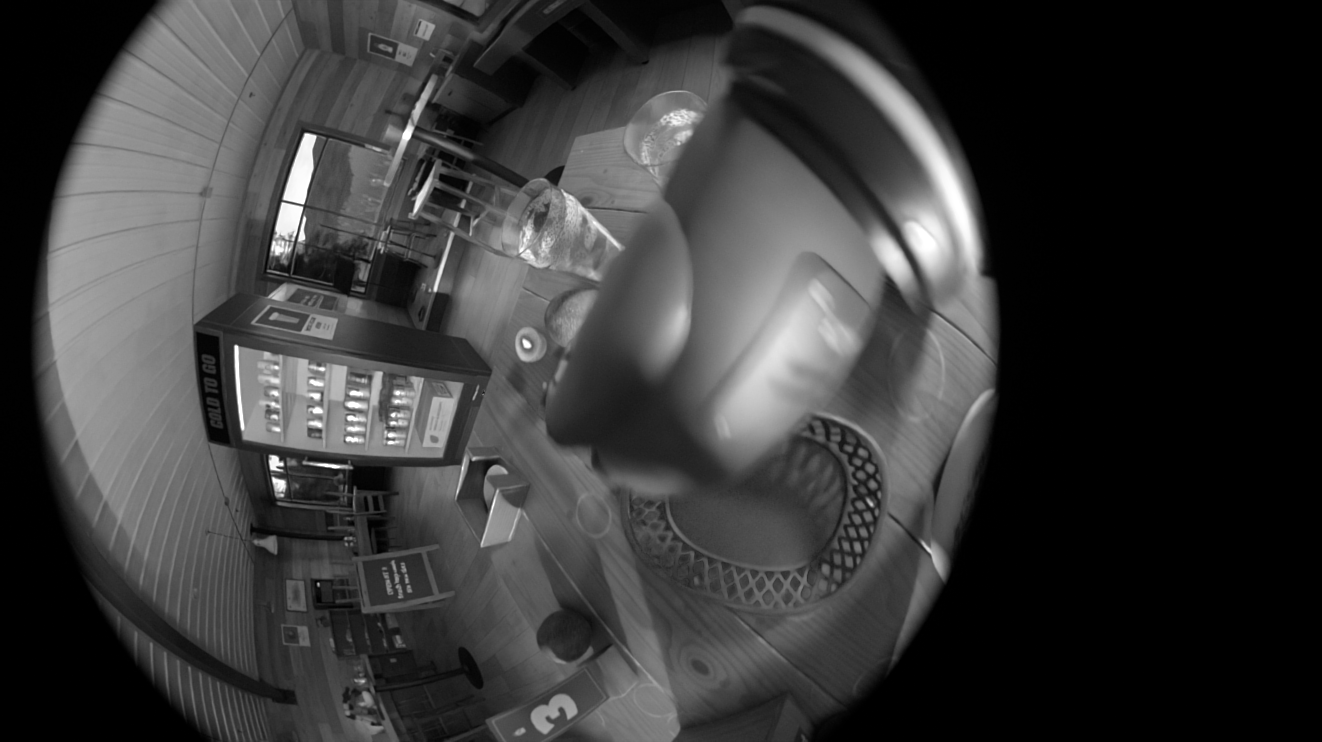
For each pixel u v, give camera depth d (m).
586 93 1.583
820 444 0.123
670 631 0.177
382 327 1.912
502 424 0.511
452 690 1.813
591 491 0.323
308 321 1.468
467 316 2.566
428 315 3.033
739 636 0.116
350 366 1.352
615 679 0.172
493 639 1.465
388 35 1.786
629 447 0.062
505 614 1.430
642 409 0.056
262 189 2.391
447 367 1.728
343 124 2.634
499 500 0.389
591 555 0.297
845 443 0.098
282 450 1.270
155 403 1.029
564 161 1.700
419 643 2.802
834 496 0.100
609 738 0.478
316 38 1.581
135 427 0.677
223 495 2.396
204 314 2.008
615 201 0.361
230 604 1.449
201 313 1.910
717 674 0.107
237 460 3.219
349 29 1.563
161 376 1.153
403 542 3.589
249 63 0.953
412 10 1.393
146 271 0.780
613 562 0.269
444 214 3.253
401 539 3.696
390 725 1.055
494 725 0.114
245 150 1.845
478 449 0.487
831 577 0.064
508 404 0.505
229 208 2.027
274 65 1.386
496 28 1.486
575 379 0.063
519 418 0.472
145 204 0.550
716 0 0.541
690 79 0.873
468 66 2.011
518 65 2.196
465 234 2.135
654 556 0.201
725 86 0.717
